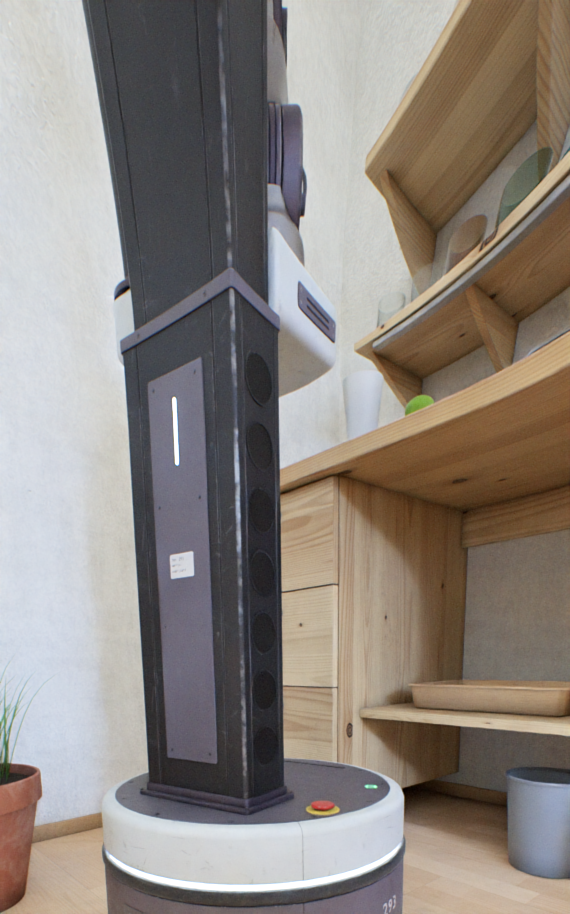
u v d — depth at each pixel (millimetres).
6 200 1245
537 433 1034
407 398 1626
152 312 749
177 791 836
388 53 1735
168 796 839
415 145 1431
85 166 1338
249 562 719
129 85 721
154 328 730
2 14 1265
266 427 722
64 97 1319
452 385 1598
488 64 1364
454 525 1556
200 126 670
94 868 1207
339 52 1761
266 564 749
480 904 995
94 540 1406
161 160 707
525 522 1445
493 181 1519
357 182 1802
